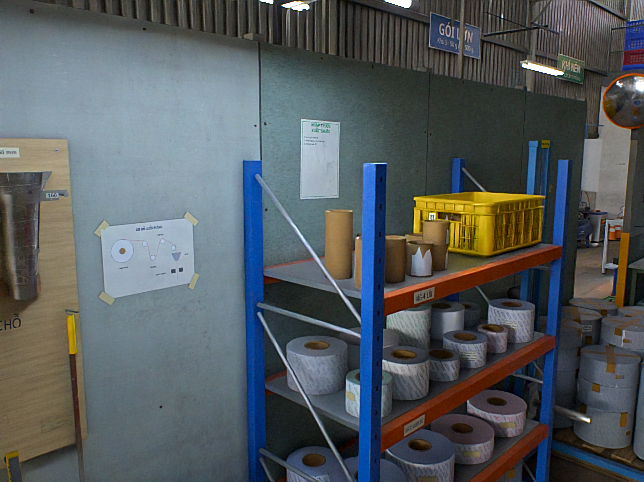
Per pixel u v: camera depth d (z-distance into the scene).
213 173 1.801
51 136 1.433
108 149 1.544
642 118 4.801
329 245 1.792
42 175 1.321
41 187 1.328
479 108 2.951
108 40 1.510
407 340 2.316
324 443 2.353
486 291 3.243
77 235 1.510
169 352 1.759
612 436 3.194
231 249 1.887
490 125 3.056
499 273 2.066
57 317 1.479
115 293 1.606
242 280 1.936
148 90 1.609
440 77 2.659
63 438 1.527
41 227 1.424
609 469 3.045
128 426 1.685
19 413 1.437
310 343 2.028
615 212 12.177
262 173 1.946
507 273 2.114
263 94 1.910
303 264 2.039
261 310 1.955
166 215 1.696
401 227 2.571
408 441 2.191
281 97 1.968
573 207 4.068
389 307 1.595
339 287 1.656
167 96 1.654
